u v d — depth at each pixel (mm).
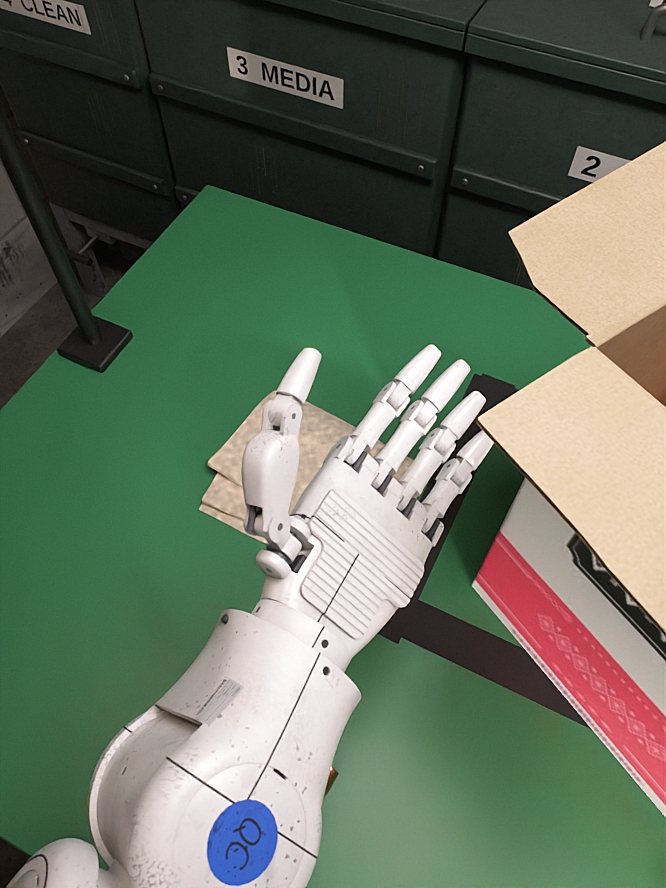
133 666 568
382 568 346
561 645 511
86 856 256
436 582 608
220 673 290
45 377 733
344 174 1112
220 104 1105
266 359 747
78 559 619
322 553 330
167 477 666
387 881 486
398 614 591
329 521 335
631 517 269
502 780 521
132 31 1093
